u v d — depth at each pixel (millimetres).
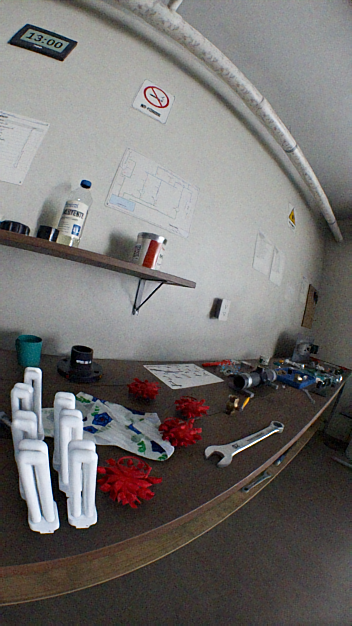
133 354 871
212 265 1047
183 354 1037
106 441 320
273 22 352
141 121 673
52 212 585
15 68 315
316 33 320
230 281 1148
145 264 673
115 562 354
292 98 798
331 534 543
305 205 1690
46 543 108
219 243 1051
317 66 502
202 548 567
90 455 138
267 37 448
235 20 399
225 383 814
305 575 349
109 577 293
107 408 415
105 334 784
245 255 1194
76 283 686
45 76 394
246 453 369
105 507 188
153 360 937
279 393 783
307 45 407
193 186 891
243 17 372
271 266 1390
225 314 1096
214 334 1145
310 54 450
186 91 745
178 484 263
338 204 1723
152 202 792
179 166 829
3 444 219
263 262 1318
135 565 358
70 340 705
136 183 734
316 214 1912
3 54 257
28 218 541
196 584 378
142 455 311
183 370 875
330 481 1001
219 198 1001
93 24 370
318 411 621
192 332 1045
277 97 838
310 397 752
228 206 1048
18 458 105
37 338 565
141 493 201
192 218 921
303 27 319
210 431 446
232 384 776
